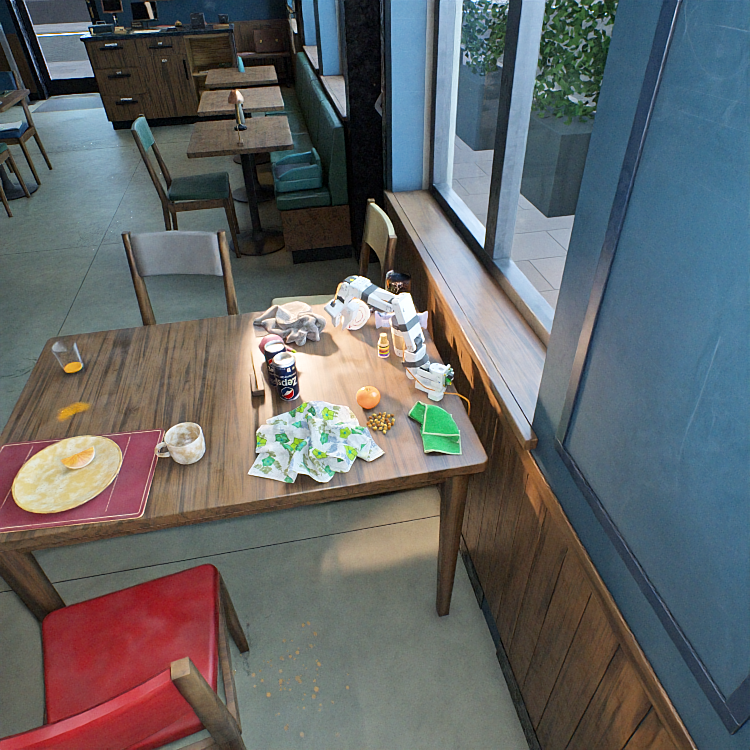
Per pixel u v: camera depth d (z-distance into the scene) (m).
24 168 5.446
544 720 1.325
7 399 2.656
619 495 0.861
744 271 0.566
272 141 3.315
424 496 2.126
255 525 2.043
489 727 1.502
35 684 1.624
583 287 0.882
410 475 1.238
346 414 1.397
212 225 4.218
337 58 4.131
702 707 0.730
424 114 2.088
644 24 0.661
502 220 1.595
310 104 4.275
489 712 1.531
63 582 1.882
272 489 1.215
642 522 0.809
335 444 1.285
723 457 0.630
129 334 1.715
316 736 1.497
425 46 1.949
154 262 2.110
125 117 6.370
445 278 1.676
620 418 0.828
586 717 1.086
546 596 1.205
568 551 1.064
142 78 6.168
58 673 1.201
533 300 1.482
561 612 1.137
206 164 5.382
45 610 1.349
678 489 0.717
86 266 3.738
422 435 1.322
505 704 1.546
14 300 3.404
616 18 0.711
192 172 5.206
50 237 4.129
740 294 0.575
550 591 1.179
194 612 1.301
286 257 3.758
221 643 1.292
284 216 3.458
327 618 1.756
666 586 0.772
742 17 0.527
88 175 5.224
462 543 1.873
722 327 0.605
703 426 0.656
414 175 2.224
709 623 0.693
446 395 1.446
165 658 1.219
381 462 1.268
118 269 3.690
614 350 0.819
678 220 0.650
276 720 1.530
